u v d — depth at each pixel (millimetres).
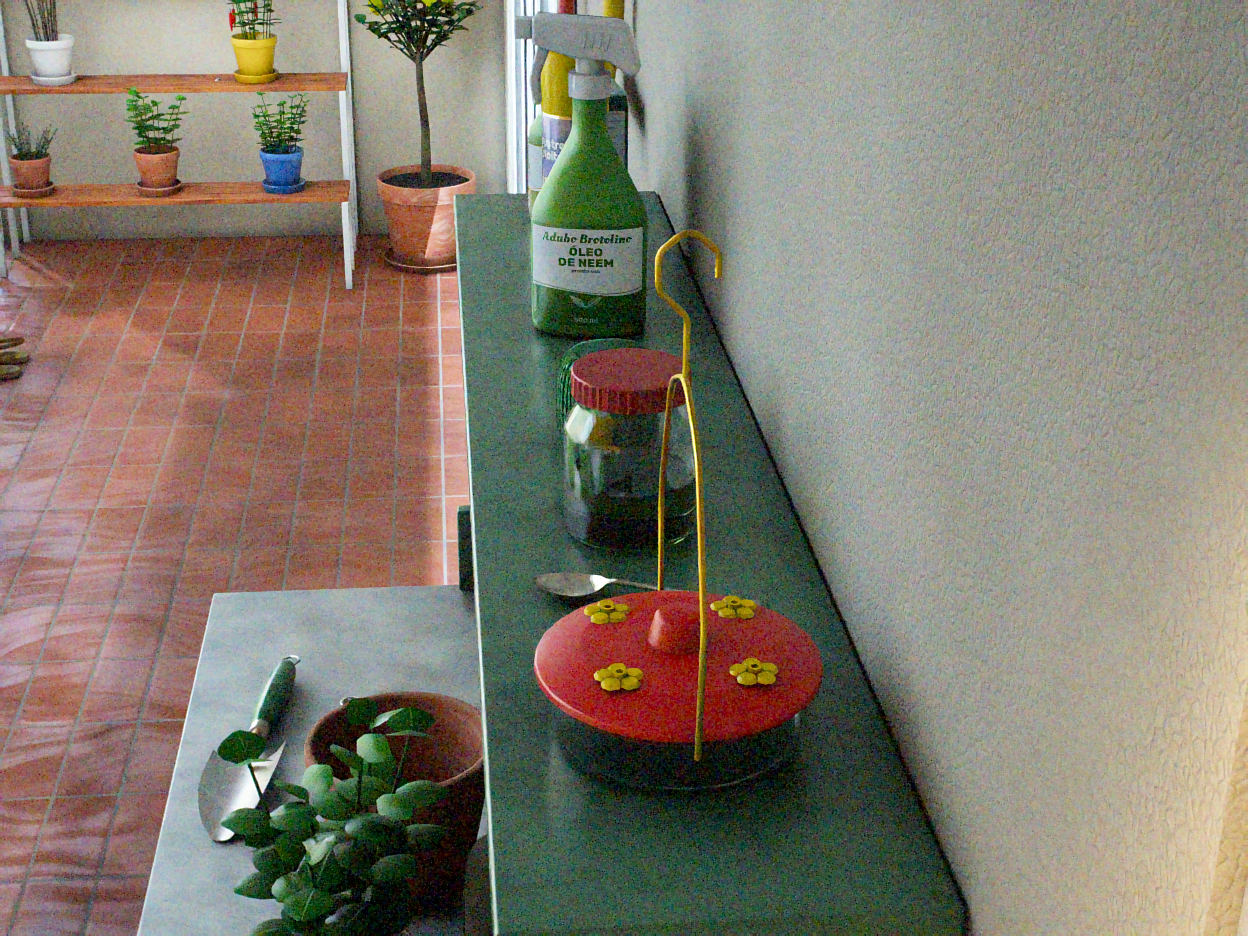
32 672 3576
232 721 1809
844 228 1026
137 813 3146
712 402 1361
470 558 2050
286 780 1716
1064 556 675
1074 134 650
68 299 5635
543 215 1451
